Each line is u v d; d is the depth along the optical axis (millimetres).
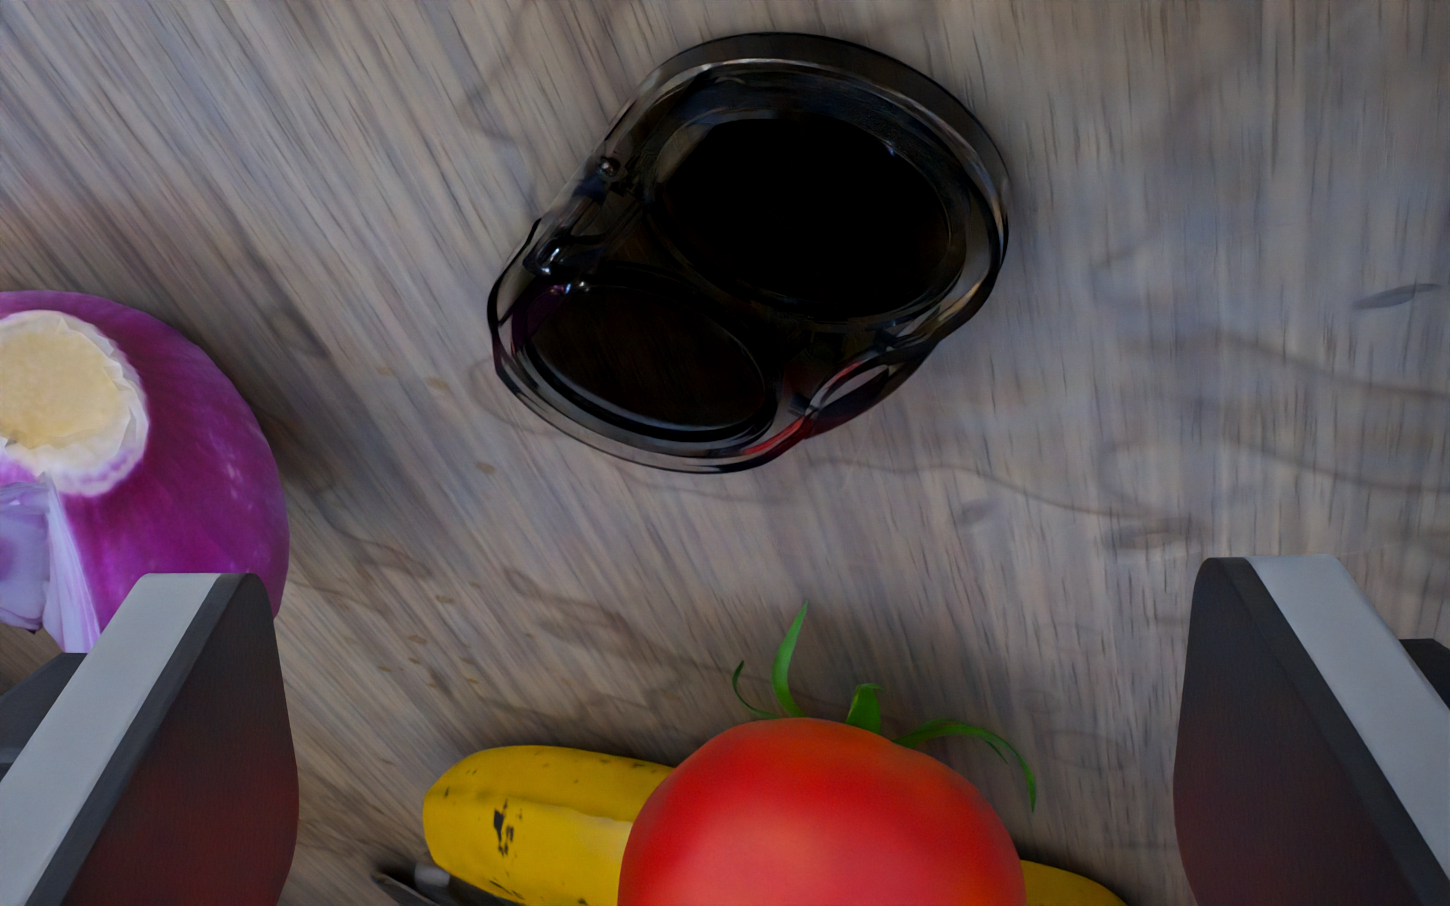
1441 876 60
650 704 285
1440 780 65
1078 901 266
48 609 230
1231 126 131
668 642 260
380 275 200
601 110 159
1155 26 126
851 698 252
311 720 370
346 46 165
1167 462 172
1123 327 157
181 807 81
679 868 209
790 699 231
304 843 481
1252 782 80
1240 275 145
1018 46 133
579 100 159
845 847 200
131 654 86
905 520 202
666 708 284
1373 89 123
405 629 298
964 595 212
